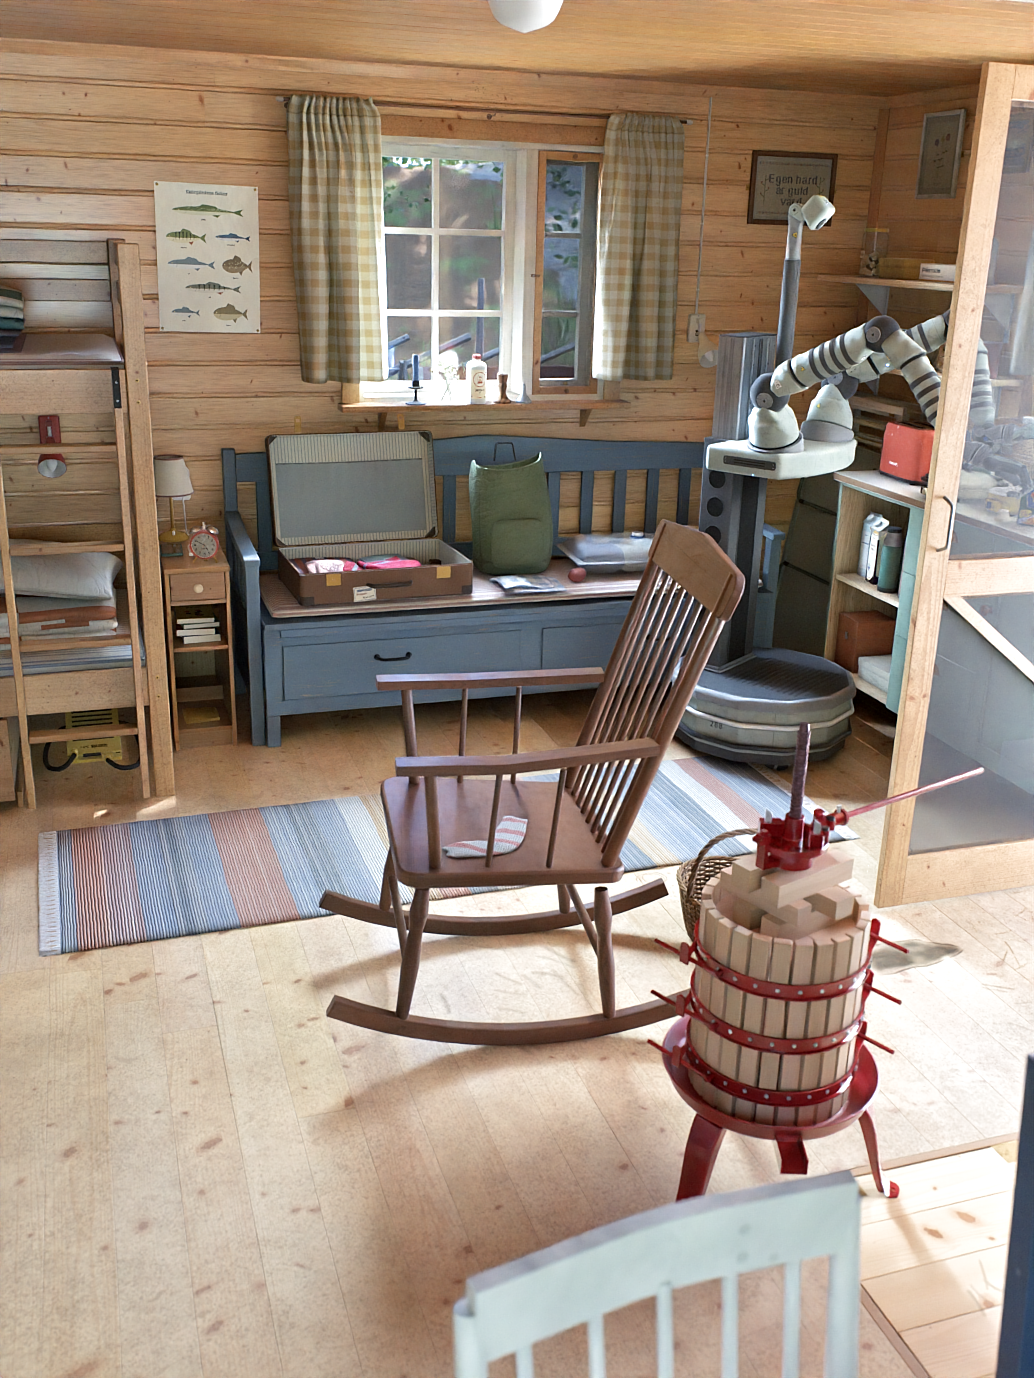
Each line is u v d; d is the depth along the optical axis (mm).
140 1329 2089
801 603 5336
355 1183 2421
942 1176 2483
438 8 3260
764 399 3938
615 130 4664
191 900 3401
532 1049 2832
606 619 4661
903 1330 2130
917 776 3342
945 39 3525
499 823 2923
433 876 2661
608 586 4652
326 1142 2527
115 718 4408
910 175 4921
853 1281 1202
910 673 3230
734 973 2230
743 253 5040
